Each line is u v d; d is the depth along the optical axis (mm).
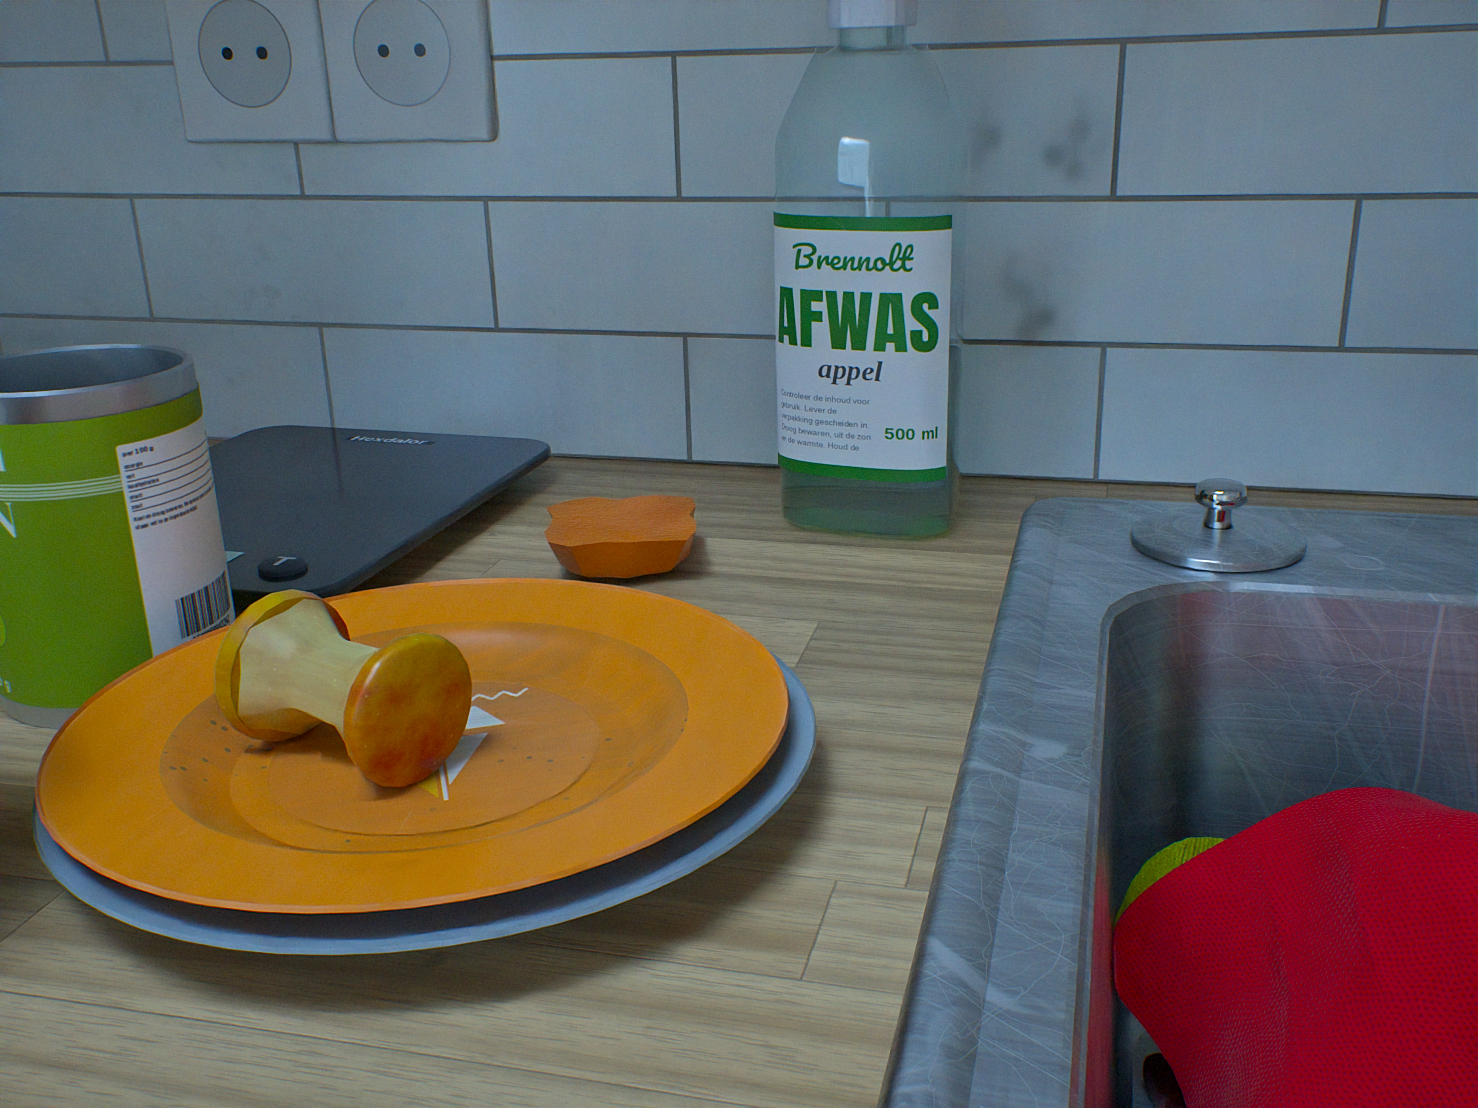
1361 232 618
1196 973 492
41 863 386
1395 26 590
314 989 331
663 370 718
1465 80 590
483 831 366
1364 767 554
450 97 692
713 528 634
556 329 726
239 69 715
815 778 417
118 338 793
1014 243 655
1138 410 665
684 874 334
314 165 730
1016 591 542
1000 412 682
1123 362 660
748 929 348
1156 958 504
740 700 406
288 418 782
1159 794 567
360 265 741
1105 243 645
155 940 351
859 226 570
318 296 753
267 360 774
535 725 421
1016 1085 291
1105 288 651
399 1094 297
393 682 373
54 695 456
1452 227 608
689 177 683
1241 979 478
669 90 672
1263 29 602
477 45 681
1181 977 497
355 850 359
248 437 732
